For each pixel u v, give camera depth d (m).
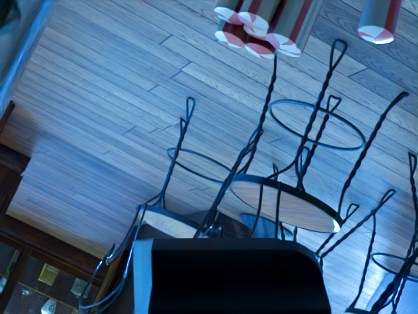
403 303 4.969
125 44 3.584
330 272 5.731
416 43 2.672
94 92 4.293
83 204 6.881
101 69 3.961
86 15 3.470
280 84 3.341
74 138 5.210
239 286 0.167
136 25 3.368
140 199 5.967
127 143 4.869
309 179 4.211
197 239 0.172
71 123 4.945
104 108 4.460
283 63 3.164
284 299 0.162
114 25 3.451
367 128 3.395
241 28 0.317
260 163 4.282
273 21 0.305
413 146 3.378
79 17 3.516
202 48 3.322
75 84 4.296
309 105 2.854
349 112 3.325
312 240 5.190
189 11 3.081
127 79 3.946
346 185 2.925
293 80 3.262
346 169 3.891
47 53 4.049
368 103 3.188
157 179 5.316
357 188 4.060
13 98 4.947
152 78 3.813
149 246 0.182
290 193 2.759
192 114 4.028
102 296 7.290
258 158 4.225
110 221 7.075
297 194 2.760
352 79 3.063
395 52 2.772
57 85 4.421
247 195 2.958
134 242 0.225
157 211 3.733
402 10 2.535
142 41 3.487
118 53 3.703
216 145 4.296
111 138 4.903
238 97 3.624
